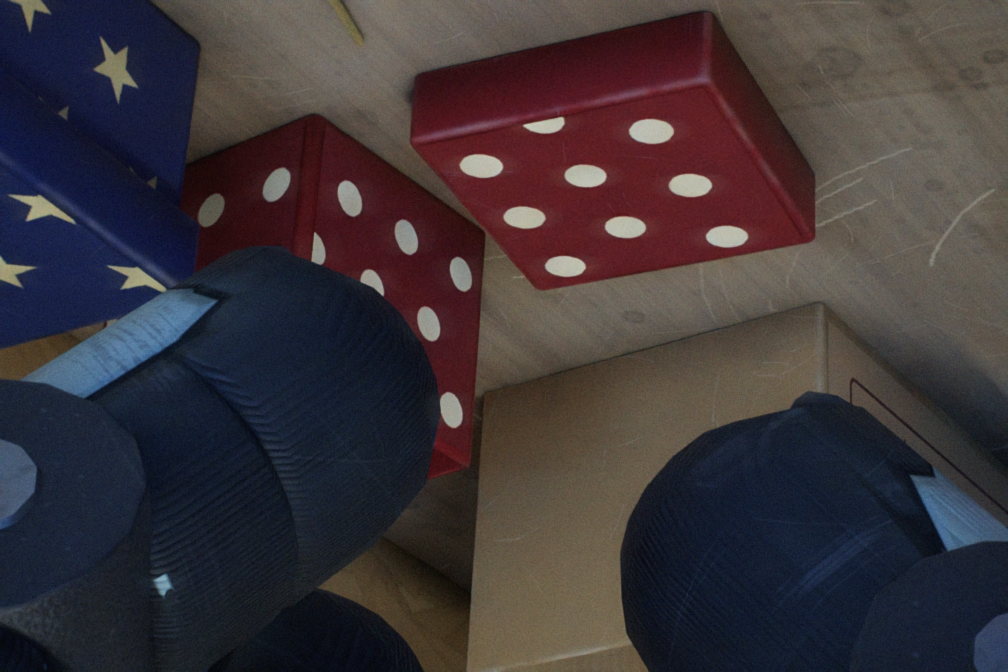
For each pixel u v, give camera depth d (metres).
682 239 0.780
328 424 0.161
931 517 0.171
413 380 0.167
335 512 0.162
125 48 0.709
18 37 0.669
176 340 0.161
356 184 0.778
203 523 0.154
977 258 0.828
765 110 0.749
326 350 0.162
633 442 0.879
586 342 0.893
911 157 0.777
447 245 0.808
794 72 0.741
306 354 0.162
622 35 0.724
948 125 0.761
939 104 0.752
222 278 0.168
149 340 0.162
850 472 0.174
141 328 0.164
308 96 0.766
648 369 0.889
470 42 0.737
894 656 0.159
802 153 0.779
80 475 0.150
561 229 0.779
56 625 0.144
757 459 0.175
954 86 0.743
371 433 0.163
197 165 0.798
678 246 0.784
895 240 0.821
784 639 0.167
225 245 0.772
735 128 0.725
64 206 0.667
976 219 0.807
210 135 0.788
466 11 0.723
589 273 0.802
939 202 0.799
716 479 0.175
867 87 0.746
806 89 0.748
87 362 0.161
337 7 0.720
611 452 0.883
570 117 0.724
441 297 0.799
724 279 0.849
